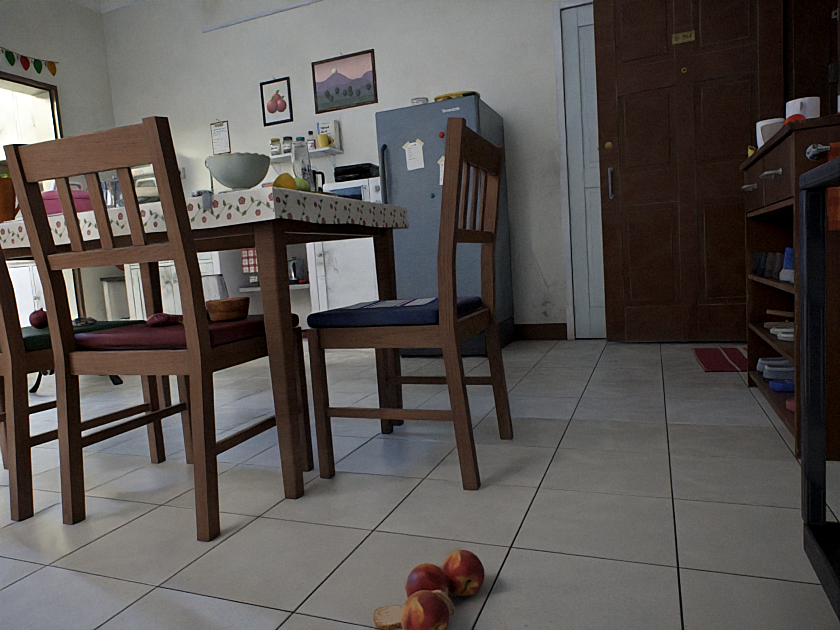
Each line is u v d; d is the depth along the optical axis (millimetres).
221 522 1335
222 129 4517
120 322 1713
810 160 1385
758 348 2181
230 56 4420
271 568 1111
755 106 3001
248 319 1485
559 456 1610
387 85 3981
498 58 3685
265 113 4356
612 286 3382
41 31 4350
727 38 3011
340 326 1501
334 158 4193
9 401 1418
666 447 1621
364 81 4031
